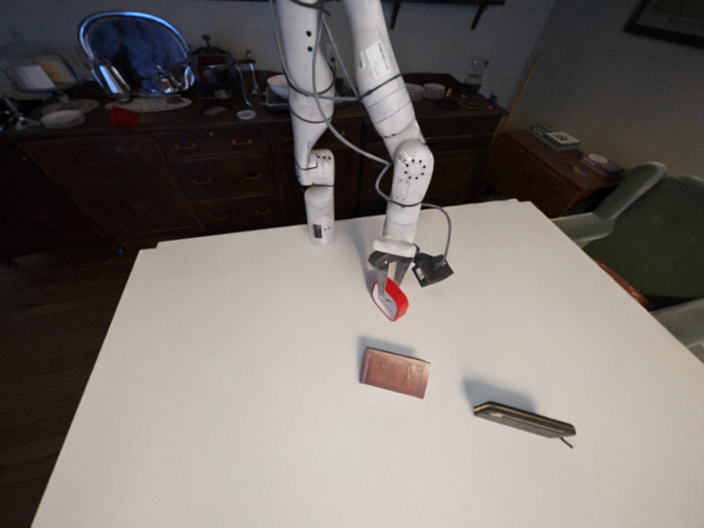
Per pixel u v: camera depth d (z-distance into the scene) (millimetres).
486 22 1741
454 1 1536
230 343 671
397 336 703
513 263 892
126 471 502
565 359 682
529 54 1972
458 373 647
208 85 1595
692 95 1245
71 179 1390
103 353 642
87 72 1448
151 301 739
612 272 1295
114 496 479
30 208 1515
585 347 706
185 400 583
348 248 904
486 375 647
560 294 816
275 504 481
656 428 588
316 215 788
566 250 944
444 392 617
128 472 501
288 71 438
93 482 490
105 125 1271
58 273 1787
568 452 552
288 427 559
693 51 1220
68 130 1223
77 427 543
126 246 1808
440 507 488
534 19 1800
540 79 1932
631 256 1360
